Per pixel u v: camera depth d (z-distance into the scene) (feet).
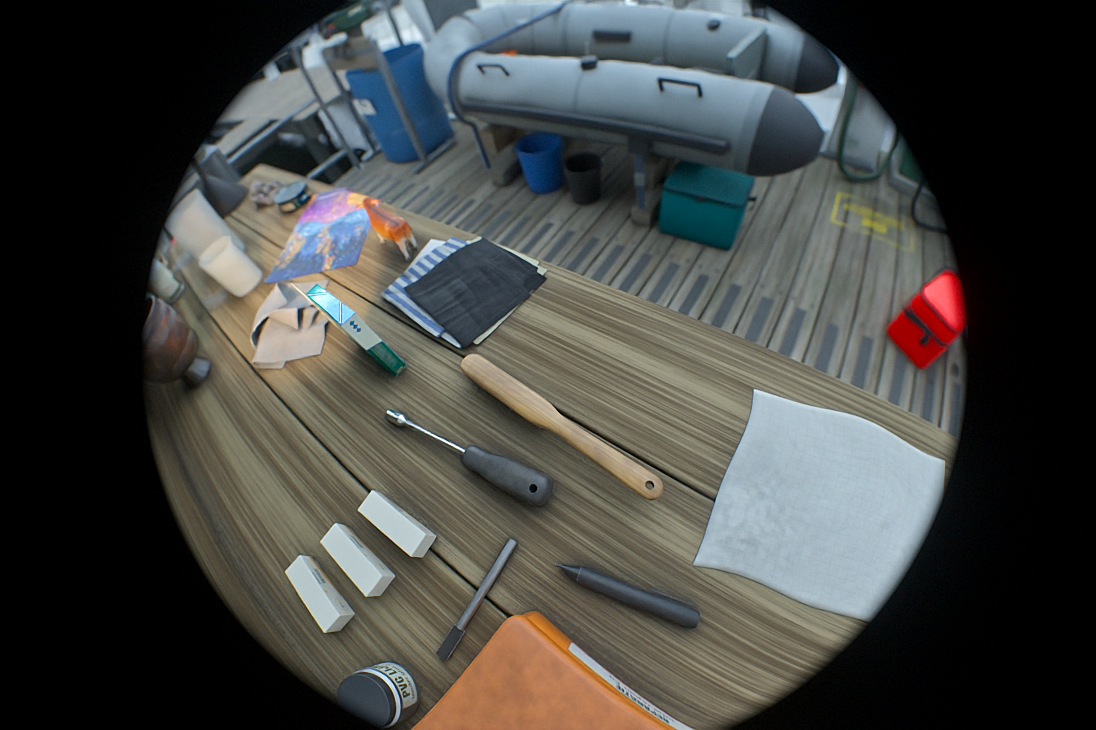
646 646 0.942
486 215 6.639
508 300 1.662
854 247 5.018
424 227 2.109
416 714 0.902
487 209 6.722
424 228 2.104
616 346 1.479
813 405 1.225
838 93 8.834
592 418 1.332
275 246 2.319
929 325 3.520
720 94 3.733
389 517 1.162
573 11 6.391
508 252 1.847
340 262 2.063
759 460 1.160
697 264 5.263
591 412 1.344
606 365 1.439
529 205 6.601
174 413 1.678
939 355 3.915
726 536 1.059
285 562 1.199
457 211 6.839
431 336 1.661
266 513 1.311
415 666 0.984
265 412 1.576
